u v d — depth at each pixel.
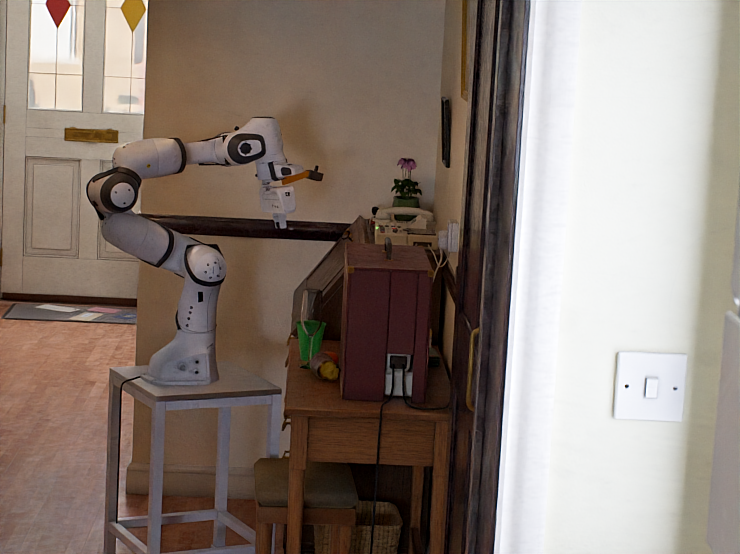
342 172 6.141
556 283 2.177
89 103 9.689
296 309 5.728
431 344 5.436
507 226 2.212
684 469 2.235
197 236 6.161
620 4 2.145
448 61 5.811
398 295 4.559
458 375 4.242
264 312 6.208
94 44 9.642
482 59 4.124
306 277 6.142
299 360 5.053
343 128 6.118
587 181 2.176
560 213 2.164
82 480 6.417
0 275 9.820
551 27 2.133
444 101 5.566
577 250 2.189
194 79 6.079
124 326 9.288
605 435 2.226
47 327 9.154
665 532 2.247
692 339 2.210
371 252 4.815
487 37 4.031
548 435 2.207
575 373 2.212
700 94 2.164
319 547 5.184
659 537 2.248
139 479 6.270
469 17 4.857
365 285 4.553
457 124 5.340
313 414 4.491
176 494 6.282
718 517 1.088
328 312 5.412
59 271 9.825
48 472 6.497
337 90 6.098
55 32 9.645
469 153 4.261
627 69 2.157
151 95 6.083
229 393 4.996
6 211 9.766
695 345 2.211
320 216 6.162
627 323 2.205
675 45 2.154
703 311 2.205
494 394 2.267
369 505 5.390
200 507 6.165
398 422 4.533
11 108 9.681
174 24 6.048
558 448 2.226
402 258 4.736
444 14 6.069
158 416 4.908
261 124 5.099
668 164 2.176
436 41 6.082
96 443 6.935
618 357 2.204
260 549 4.745
